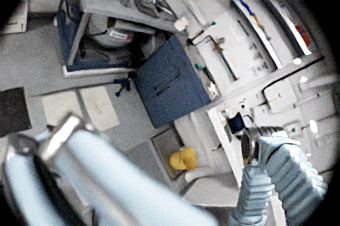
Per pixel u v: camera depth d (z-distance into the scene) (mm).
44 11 1161
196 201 1388
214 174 1765
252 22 902
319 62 772
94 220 908
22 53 992
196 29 1445
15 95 878
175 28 1372
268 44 880
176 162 1676
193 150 1787
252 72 1195
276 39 965
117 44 1443
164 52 1410
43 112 1030
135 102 1788
